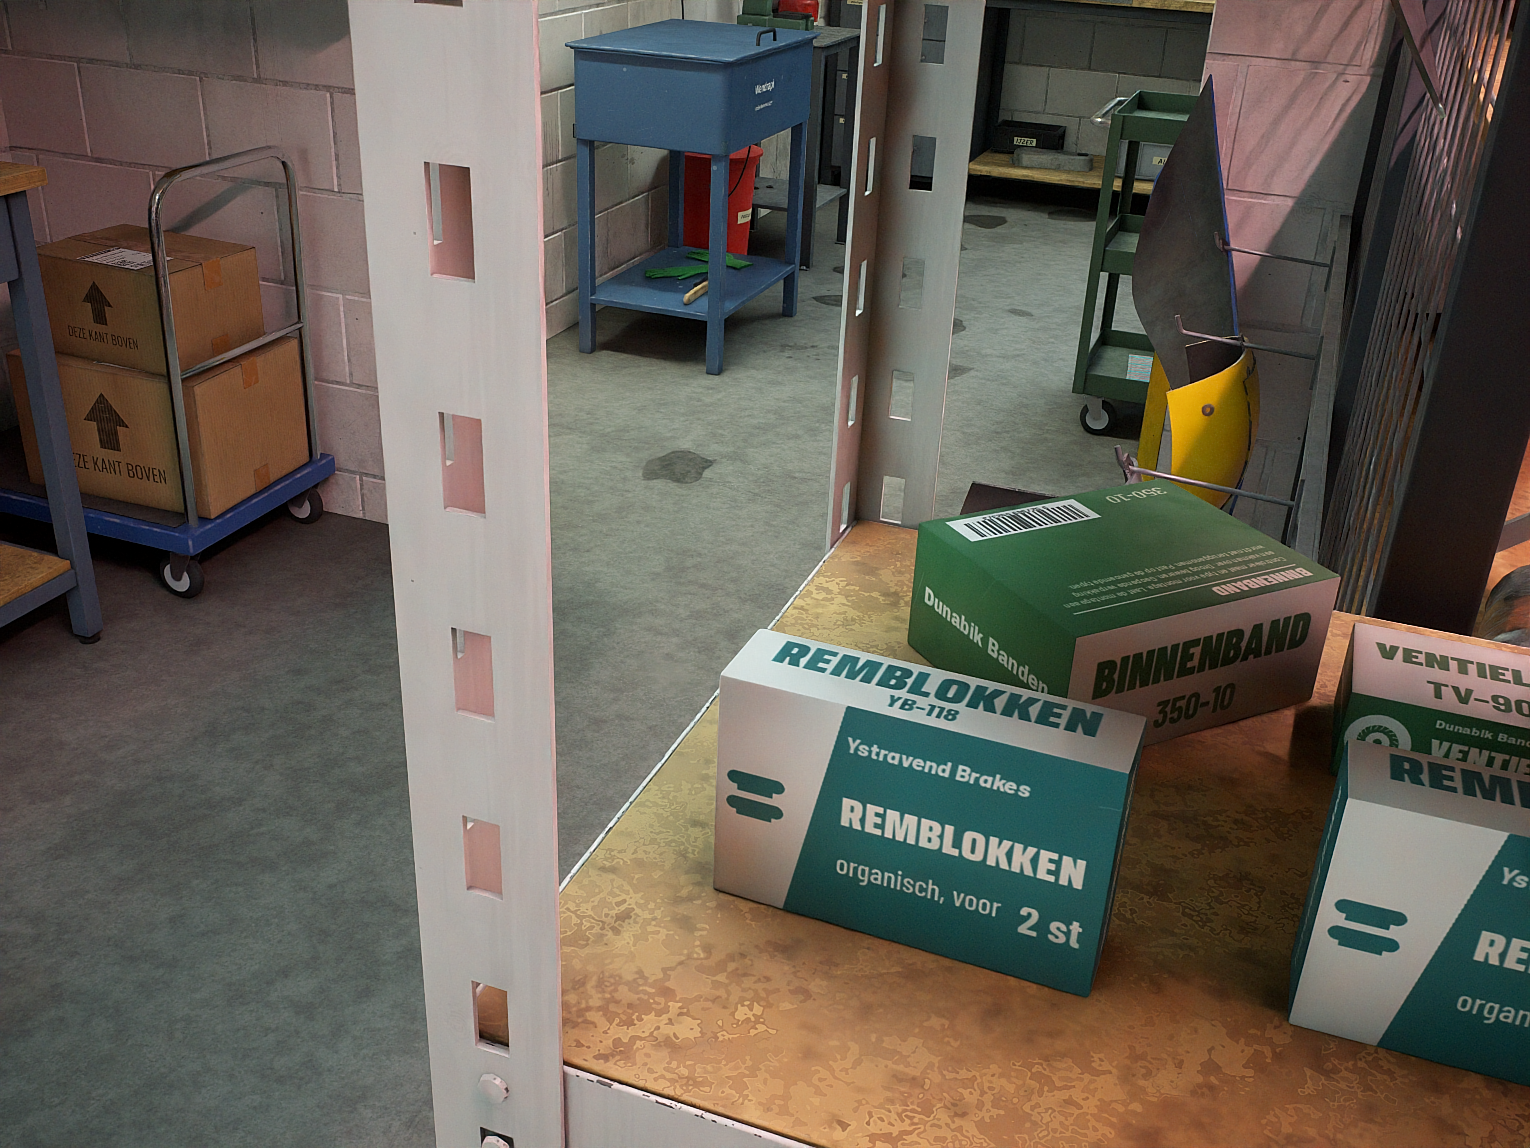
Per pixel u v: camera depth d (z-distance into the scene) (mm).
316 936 2151
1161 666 504
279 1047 1956
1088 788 377
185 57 3080
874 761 399
